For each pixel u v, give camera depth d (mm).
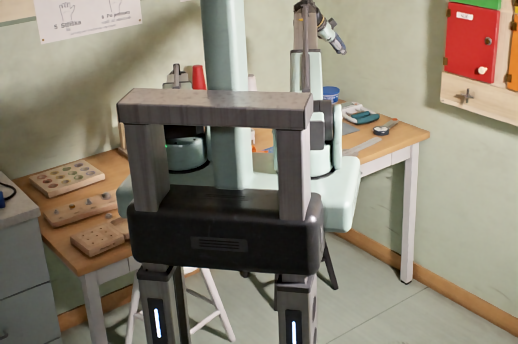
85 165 2779
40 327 2366
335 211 1724
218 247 1712
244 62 1703
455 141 2921
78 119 2853
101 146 2953
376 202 3425
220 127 1708
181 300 1886
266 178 1844
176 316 1853
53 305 2370
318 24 2399
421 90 2990
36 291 2315
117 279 3210
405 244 3231
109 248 2257
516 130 2669
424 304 3174
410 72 3010
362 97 3292
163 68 3017
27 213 2178
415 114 3056
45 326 2377
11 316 2289
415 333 2997
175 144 1873
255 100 1586
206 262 1739
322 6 3332
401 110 3116
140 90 1680
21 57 2638
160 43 2971
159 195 1715
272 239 1675
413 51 2963
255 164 1923
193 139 1894
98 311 2302
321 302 3219
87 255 2229
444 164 3006
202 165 1930
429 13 2839
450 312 3115
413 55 2970
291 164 1589
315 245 1671
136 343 3015
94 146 2934
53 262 2986
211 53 1634
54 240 2330
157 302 1805
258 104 1562
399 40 3008
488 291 3013
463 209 2993
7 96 2652
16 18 2583
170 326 1833
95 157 2914
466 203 2970
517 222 2788
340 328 3048
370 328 3039
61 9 2671
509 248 2857
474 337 2958
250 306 3214
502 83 2550
